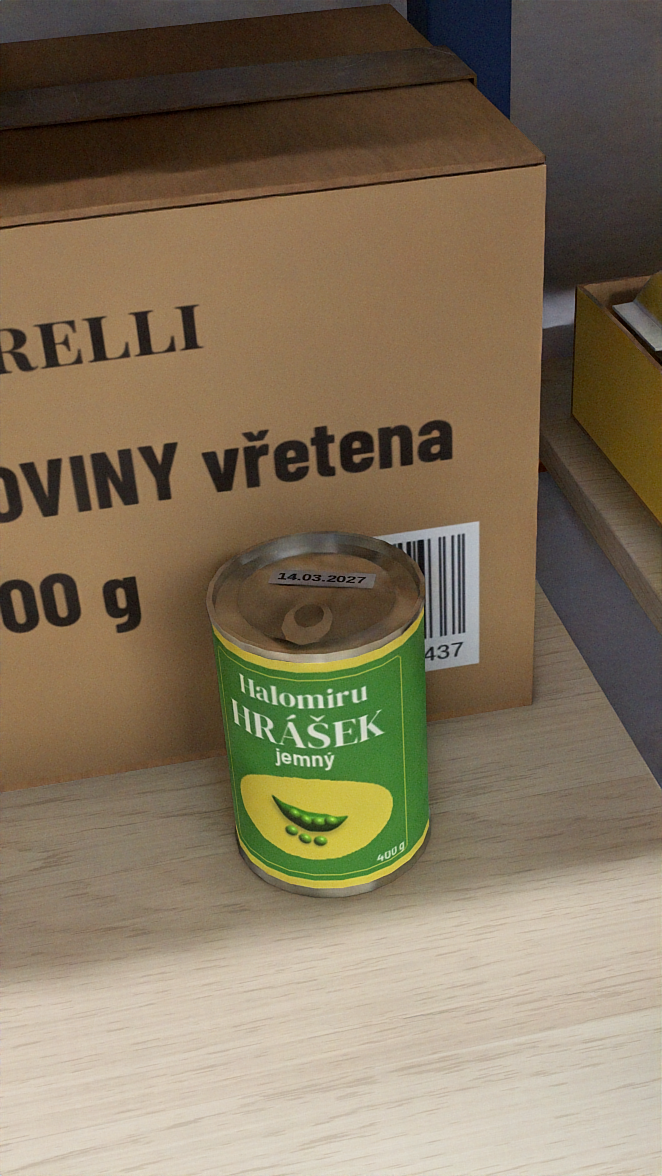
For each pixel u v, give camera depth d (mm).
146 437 518
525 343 526
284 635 487
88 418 510
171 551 545
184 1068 475
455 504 557
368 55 596
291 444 530
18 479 517
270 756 503
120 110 550
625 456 758
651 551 711
